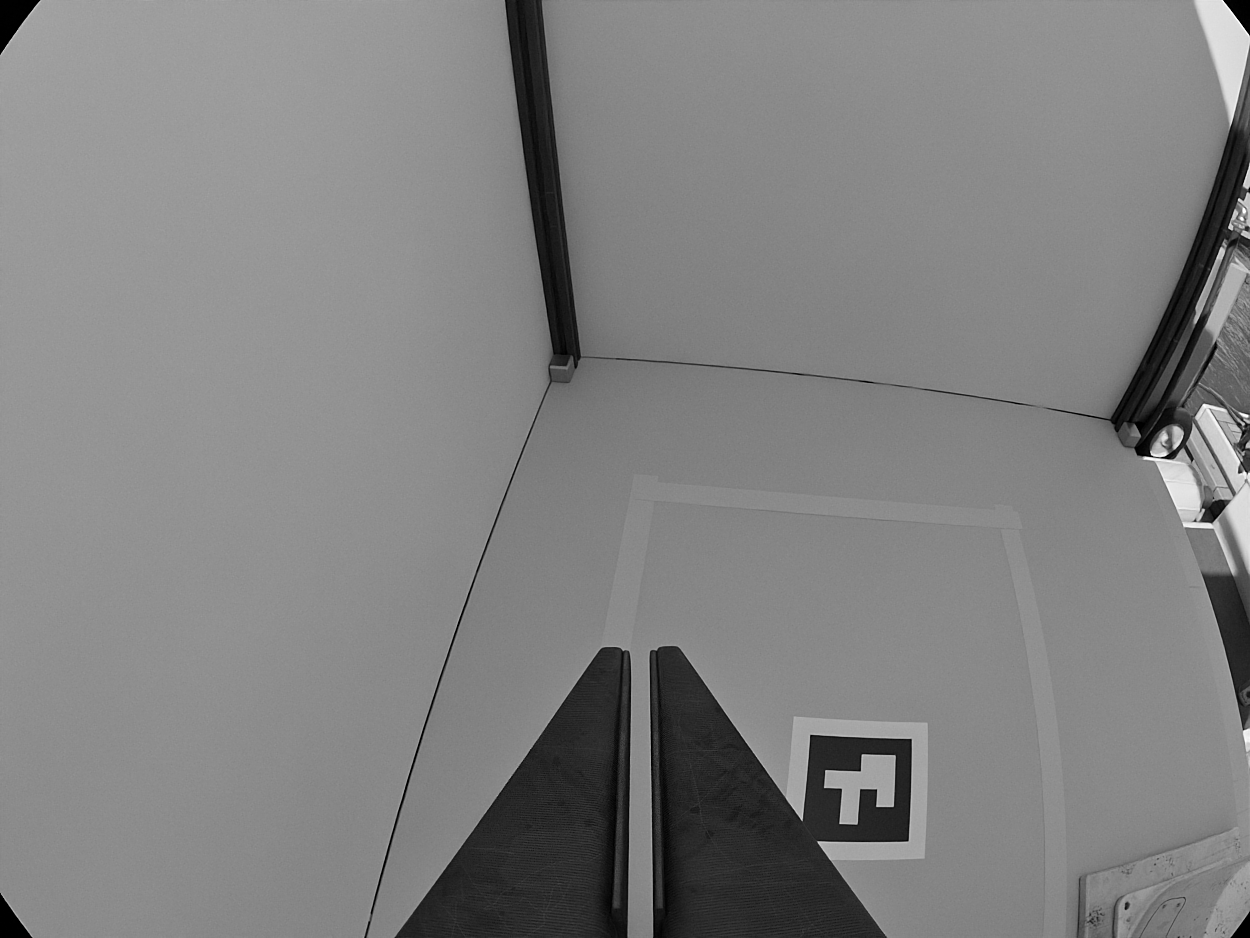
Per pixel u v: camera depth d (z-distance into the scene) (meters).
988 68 0.277
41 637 0.085
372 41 0.185
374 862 0.249
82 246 0.090
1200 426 1.609
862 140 0.348
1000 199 0.350
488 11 0.276
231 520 0.165
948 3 0.251
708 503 0.425
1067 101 0.271
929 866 0.242
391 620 0.280
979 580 0.365
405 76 0.218
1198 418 1.624
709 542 0.402
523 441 0.470
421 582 0.313
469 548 0.379
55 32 0.054
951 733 0.295
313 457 0.210
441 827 0.277
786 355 0.506
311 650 0.212
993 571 0.368
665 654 0.094
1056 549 0.374
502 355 0.404
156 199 0.111
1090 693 0.293
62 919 0.064
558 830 0.059
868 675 0.328
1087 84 0.254
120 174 0.095
